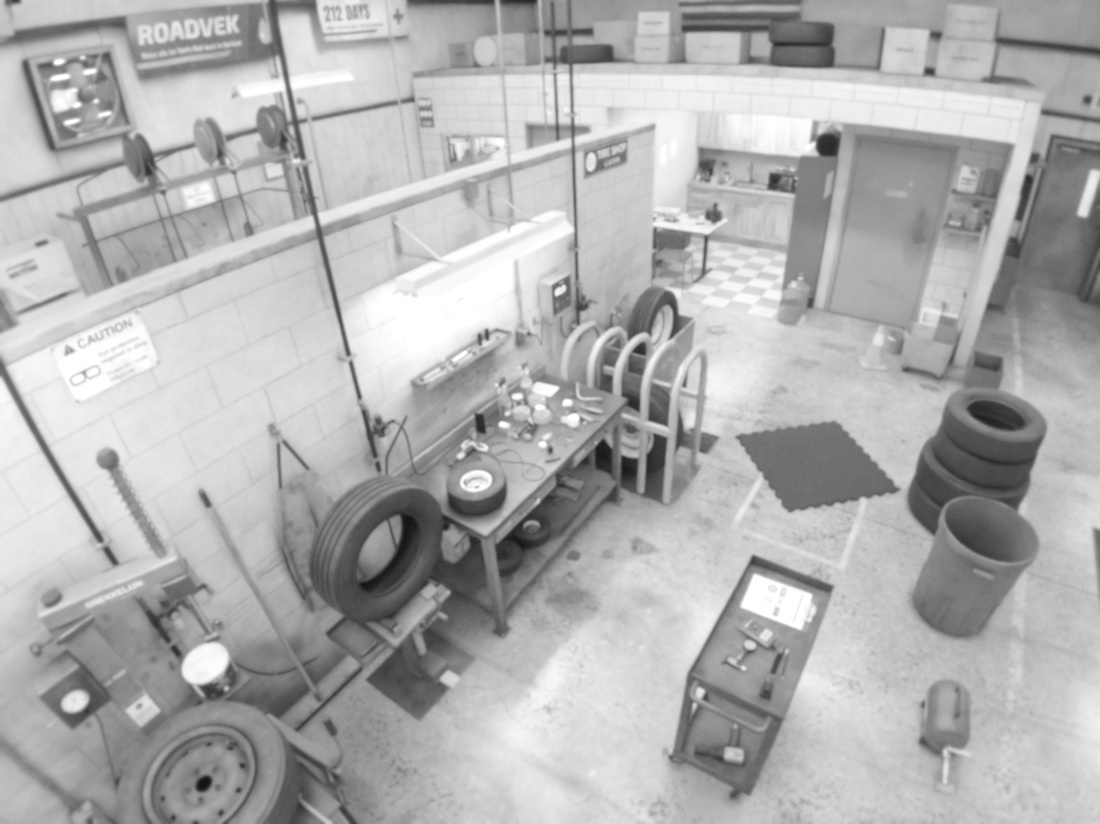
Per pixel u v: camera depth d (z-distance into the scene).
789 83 5.530
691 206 9.407
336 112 7.340
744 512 4.283
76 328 1.781
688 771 2.750
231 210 6.592
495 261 2.950
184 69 5.767
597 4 9.335
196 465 2.301
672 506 4.381
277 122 5.702
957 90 4.719
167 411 2.140
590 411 3.878
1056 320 6.762
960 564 3.008
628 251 4.944
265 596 2.774
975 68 4.788
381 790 2.718
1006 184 4.848
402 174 8.579
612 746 2.887
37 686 1.689
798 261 7.020
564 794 2.689
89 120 5.079
